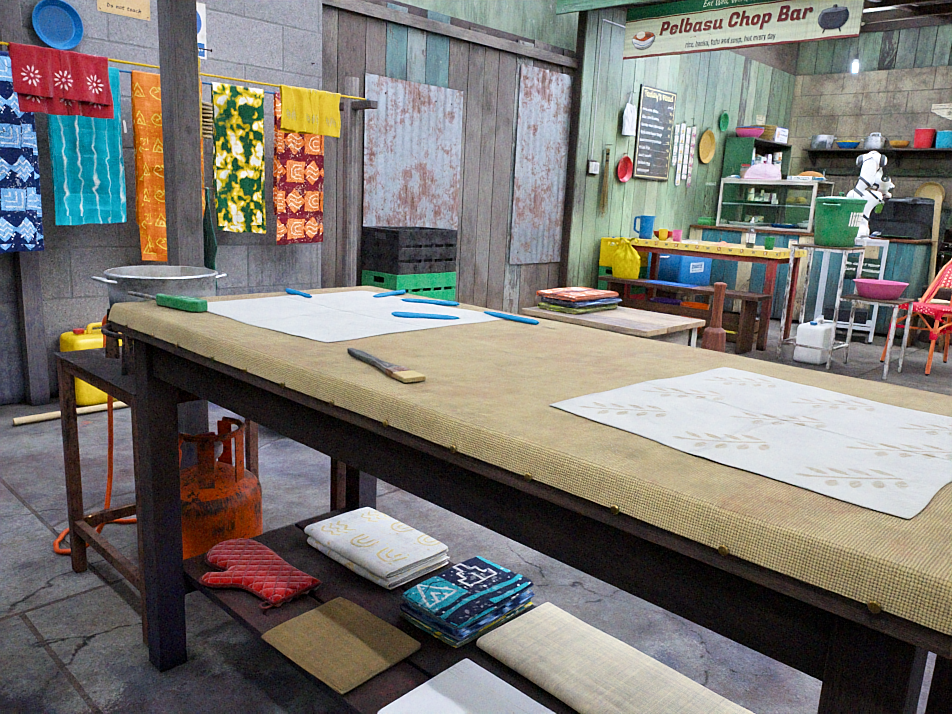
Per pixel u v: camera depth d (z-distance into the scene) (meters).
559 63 5.848
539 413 0.875
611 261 6.487
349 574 1.640
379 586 1.596
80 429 3.147
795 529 0.593
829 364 5.046
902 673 0.571
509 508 0.854
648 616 1.941
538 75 5.731
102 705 1.517
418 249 4.601
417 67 4.888
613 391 0.985
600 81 6.169
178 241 2.210
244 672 1.640
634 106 6.493
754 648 0.666
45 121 3.326
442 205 5.263
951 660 1.027
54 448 2.916
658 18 5.504
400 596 1.561
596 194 6.417
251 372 1.129
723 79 7.636
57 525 2.279
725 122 7.810
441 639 1.411
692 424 0.856
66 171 3.238
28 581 1.961
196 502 1.894
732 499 0.649
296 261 4.390
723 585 0.679
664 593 0.724
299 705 1.545
